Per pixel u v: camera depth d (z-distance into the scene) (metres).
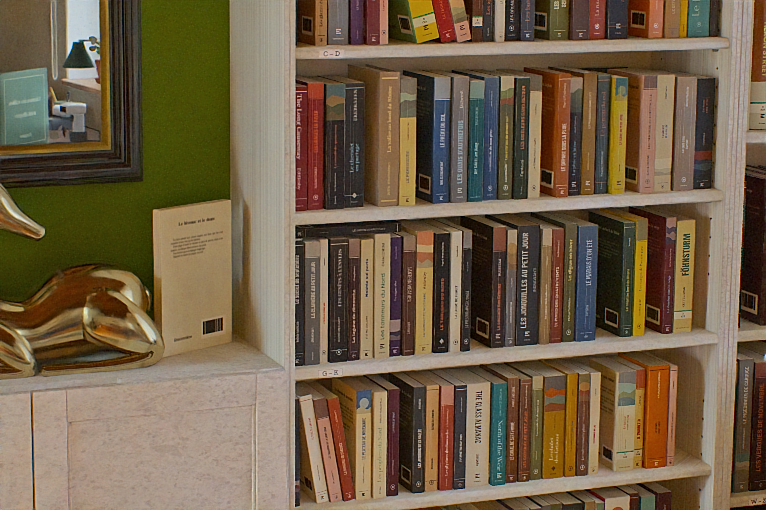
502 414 3.275
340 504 3.187
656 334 3.369
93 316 3.026
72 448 2.969
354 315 3.150
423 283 3.190
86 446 2.976
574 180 3.256
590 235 3.280
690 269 3.370
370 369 3.146
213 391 3.028
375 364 3.151
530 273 3.257
